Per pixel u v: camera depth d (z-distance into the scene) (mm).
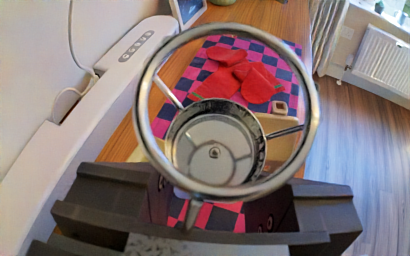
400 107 1531
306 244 55
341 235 61
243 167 113
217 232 58
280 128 307
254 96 463
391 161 1213
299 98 472
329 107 1489
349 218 65
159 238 55
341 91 1597
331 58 1604
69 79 386
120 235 57
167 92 103
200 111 117
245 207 143
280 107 318
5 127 270
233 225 316
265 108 451
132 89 415
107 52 445
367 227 968
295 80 505
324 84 1633
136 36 479
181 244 54
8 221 230
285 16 709
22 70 277
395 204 1026
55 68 344
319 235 57
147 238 55
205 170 113
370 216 1004
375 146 1290
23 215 239
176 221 319
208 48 563
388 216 987
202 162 114
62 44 341
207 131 118
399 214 983
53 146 308
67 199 65
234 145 116
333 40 1398
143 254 51
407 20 1175
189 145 116
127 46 456
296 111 448
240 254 53
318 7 1285
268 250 54
